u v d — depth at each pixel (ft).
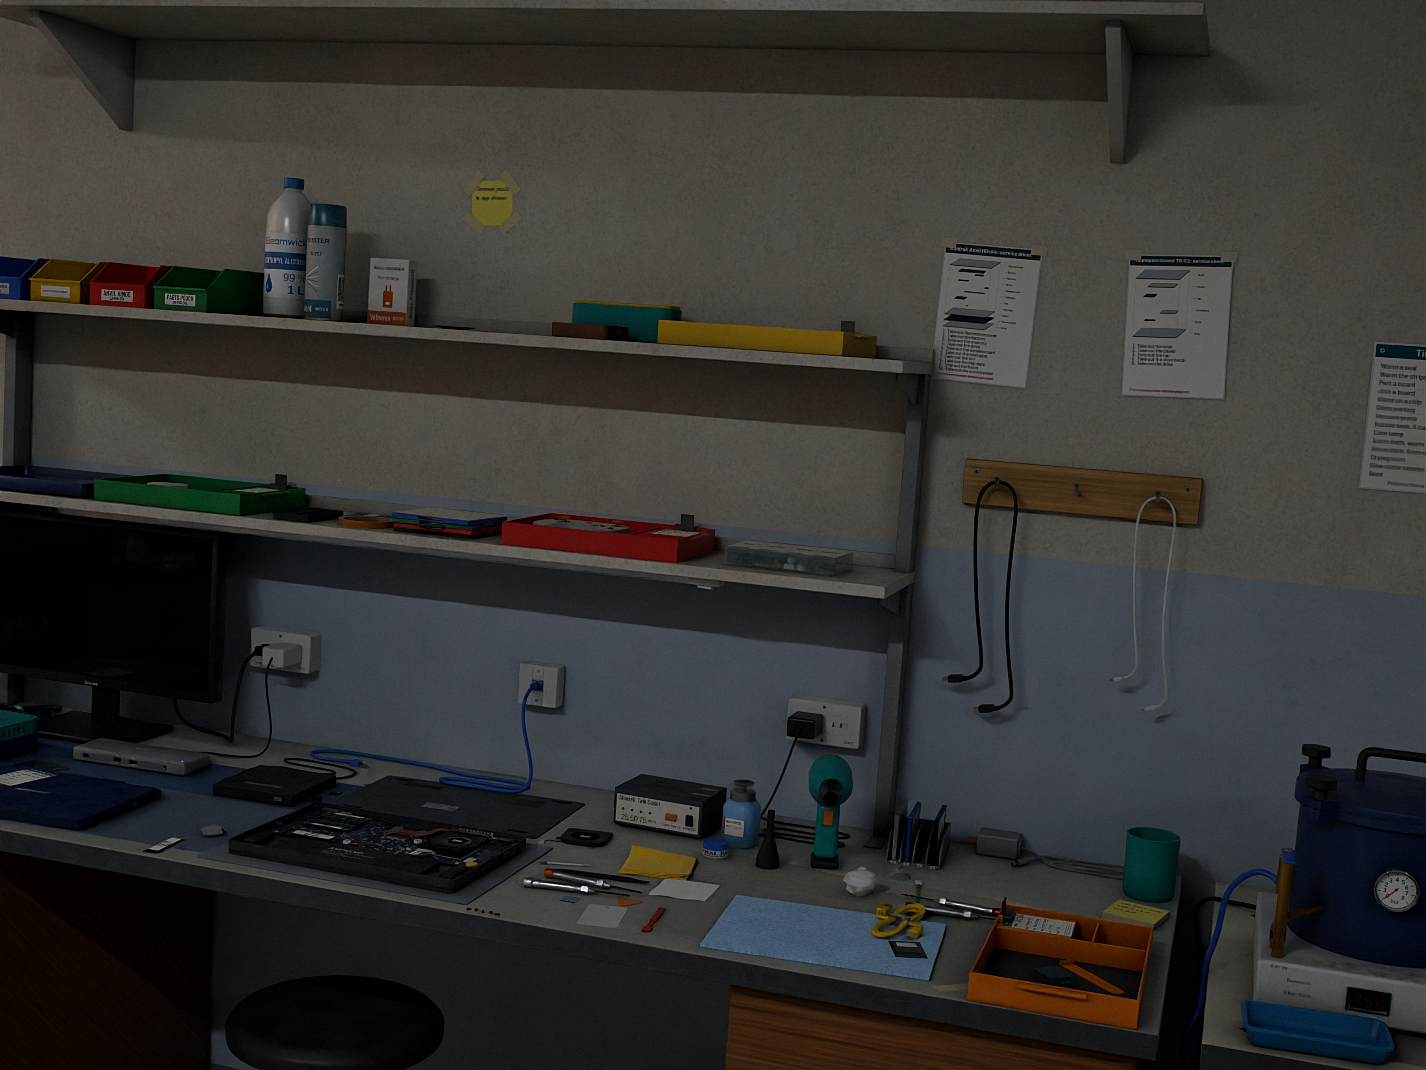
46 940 8.966
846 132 8.948
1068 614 8.818
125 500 9.570
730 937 7.315
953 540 8.963
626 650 9.563
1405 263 8.198
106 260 10.356
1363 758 7.169
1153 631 8.698
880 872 8.441
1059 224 8.665
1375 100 8.175
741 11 8.084
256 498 9.484
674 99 9.210
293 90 9.884
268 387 10.097
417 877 7.690
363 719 10.096
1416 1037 6.735
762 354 8.358
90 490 9.691
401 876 7.716
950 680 8.852
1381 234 8.219
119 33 9.967
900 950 7.270
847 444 9.088
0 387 10.664
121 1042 9.685
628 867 8.172
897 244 8.918
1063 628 8.832
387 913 7.535
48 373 10.549
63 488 9.678
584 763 9.697
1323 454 8.382
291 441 10.082
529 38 9.214
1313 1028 6.711
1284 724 8.545
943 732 9.066
